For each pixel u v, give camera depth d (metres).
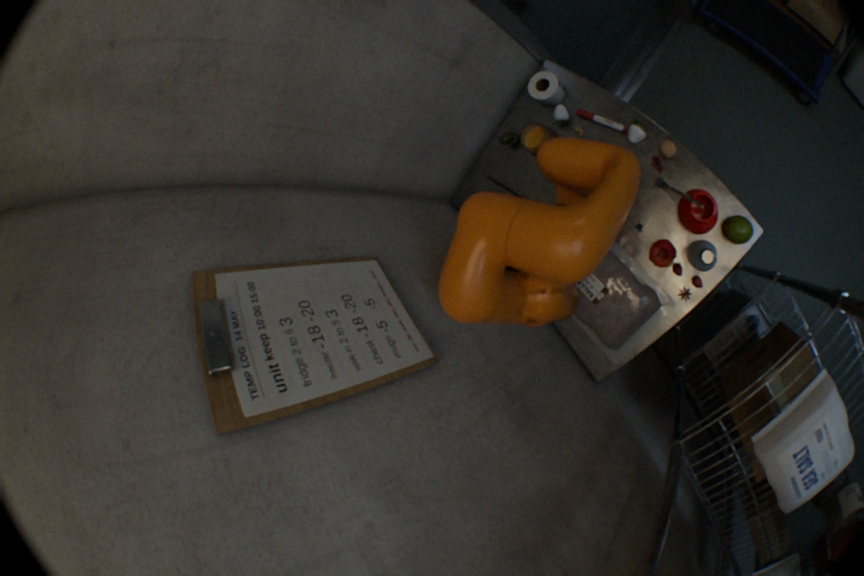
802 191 0.468
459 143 0.751
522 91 0.695
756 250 0.710
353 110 0.514
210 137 0.371
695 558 0.291
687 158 0.420
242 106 0.371
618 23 0.661
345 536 0.209
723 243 0.389
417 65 0.498
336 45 0.381
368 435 0.311
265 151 0.469
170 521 0.117
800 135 0.400
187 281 0.302
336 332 0.378
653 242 0.509
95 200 0.243
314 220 0.532
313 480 0.239
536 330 0.658
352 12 0.340
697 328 0.864
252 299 0.338
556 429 0.462
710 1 0.425
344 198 0.639
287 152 0.502
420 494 0.283
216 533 0.141
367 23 0.372
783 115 0.447
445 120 0.661
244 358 0.281
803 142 0.397
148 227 0.302
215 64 0.280
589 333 0.637
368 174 0.674
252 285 0.351
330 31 0.352
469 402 0.421
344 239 0.540
